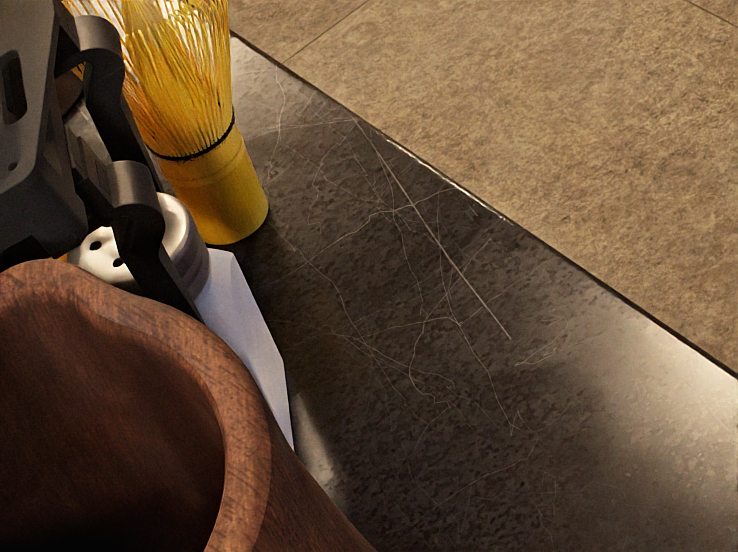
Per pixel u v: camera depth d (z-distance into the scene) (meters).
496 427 0.581
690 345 0.584
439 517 0.564
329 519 0.407
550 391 0.585
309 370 0.617
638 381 0.579
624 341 0.591
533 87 2.220
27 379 0.426
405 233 0.648
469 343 0.607
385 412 0.597
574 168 2.111
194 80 0.601
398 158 0.675
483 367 0.599
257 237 0.666
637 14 2.260
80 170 0.466
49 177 0.439
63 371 0.429
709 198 2.028
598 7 2.287
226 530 0.360
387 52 2.332
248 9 2.465
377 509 0.572
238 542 0.358
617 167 2.095
